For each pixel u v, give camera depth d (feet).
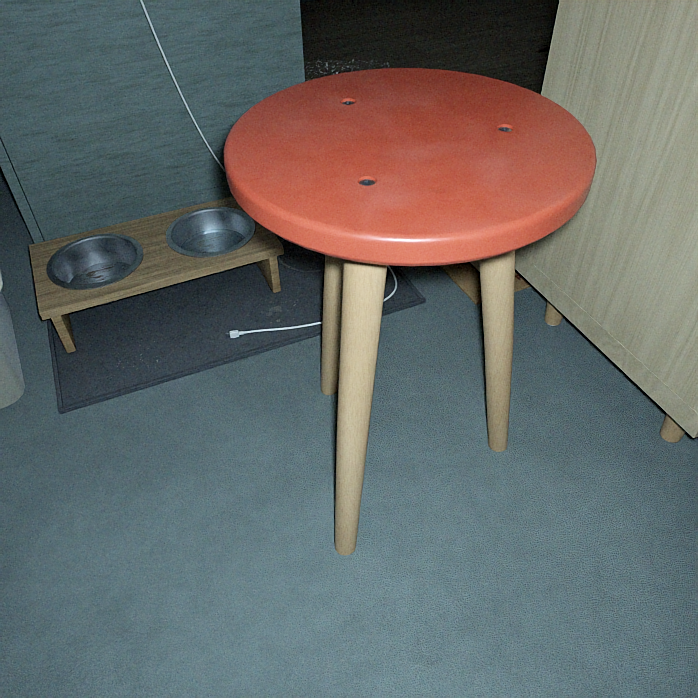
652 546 2.419
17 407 3.000
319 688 2.080
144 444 2.825
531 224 1.423
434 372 3.109
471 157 1.625
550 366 3.122
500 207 1.449
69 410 2.967
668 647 2.151
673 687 2.060
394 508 2.562
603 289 2.601
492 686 2.074
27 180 3.589
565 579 2.332
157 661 2.152
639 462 2.700
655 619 2.219
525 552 2.412
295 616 2.253
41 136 3.469
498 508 2.552
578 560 2.384
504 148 1.657
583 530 2.474
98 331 3.360
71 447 2.821
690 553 2.395
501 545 2.435
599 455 2.730
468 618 2.236
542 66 5.970
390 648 2.167
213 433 2.862
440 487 2.630
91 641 2.205
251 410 2.956
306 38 6.675
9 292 3.640
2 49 3.138
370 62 6.136
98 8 3.189
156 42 3.397
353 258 1.433
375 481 2.658
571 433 2.819
